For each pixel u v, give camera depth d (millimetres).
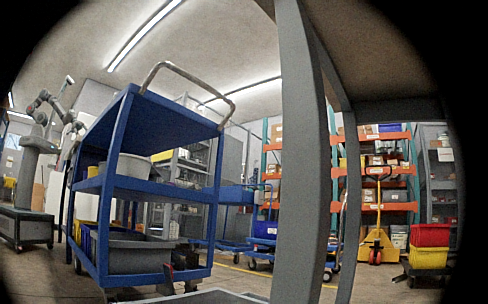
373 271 1703
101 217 558
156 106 721
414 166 2049
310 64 208
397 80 390
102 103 3772
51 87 3411
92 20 1875
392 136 2305
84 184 799
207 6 1958
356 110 569
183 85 3995
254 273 1775
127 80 3711
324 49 348
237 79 3690
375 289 1143
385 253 2028
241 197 2275
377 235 1995
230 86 3955
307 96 208
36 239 1126
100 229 553
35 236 1118
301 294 181
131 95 621
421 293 838
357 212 531
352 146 563
